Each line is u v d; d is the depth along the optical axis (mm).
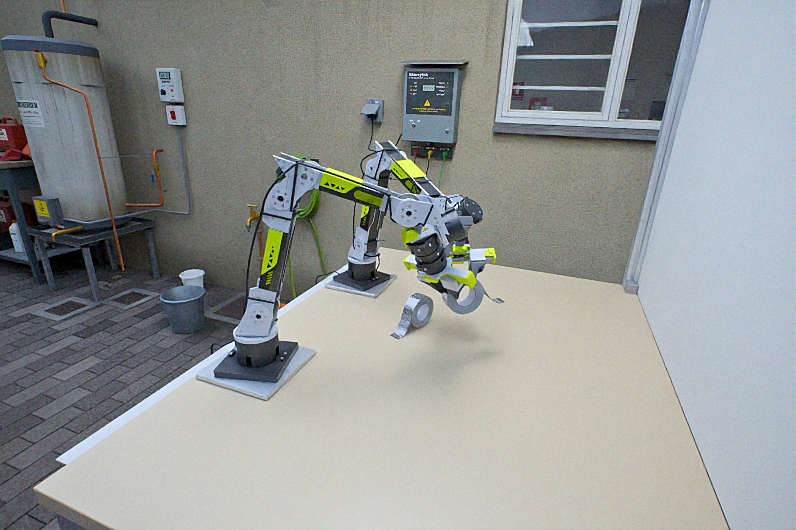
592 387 918
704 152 984
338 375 925
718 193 859
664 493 664
